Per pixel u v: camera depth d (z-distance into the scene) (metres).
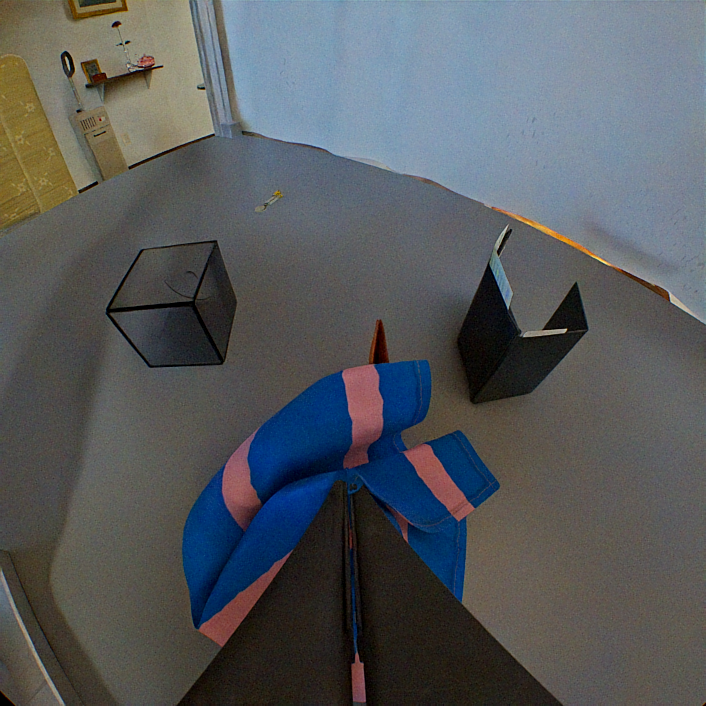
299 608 0.057
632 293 0.349
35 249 0.375
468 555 0.172
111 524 0.167
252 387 0.244
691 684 0.101
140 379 0.241
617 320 0.313
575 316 0.201
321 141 0.592
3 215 0.612
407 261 0.352
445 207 0.445
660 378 0.261
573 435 0.224
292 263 0.343
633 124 0.267
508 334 0.182
